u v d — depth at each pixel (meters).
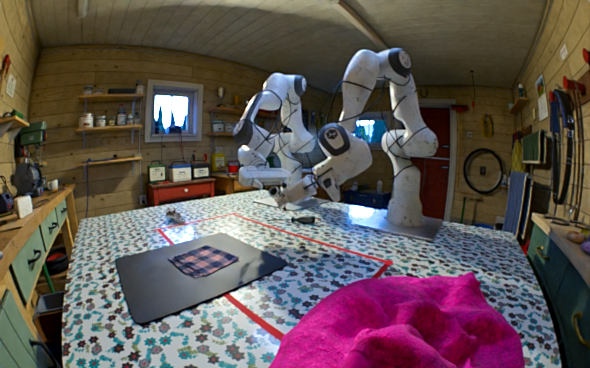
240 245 0.675
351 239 0.741
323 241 0.728
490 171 2.639
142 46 1.741
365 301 0.217
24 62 0.564
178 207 1.158
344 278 0.496
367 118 4.140
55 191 0.932
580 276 0.198
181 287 0.425
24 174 0.627
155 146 2.164
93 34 1.137
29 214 0.417
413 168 0.817
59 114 1.248
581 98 0.386
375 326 0.195
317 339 0.170
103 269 0.440
